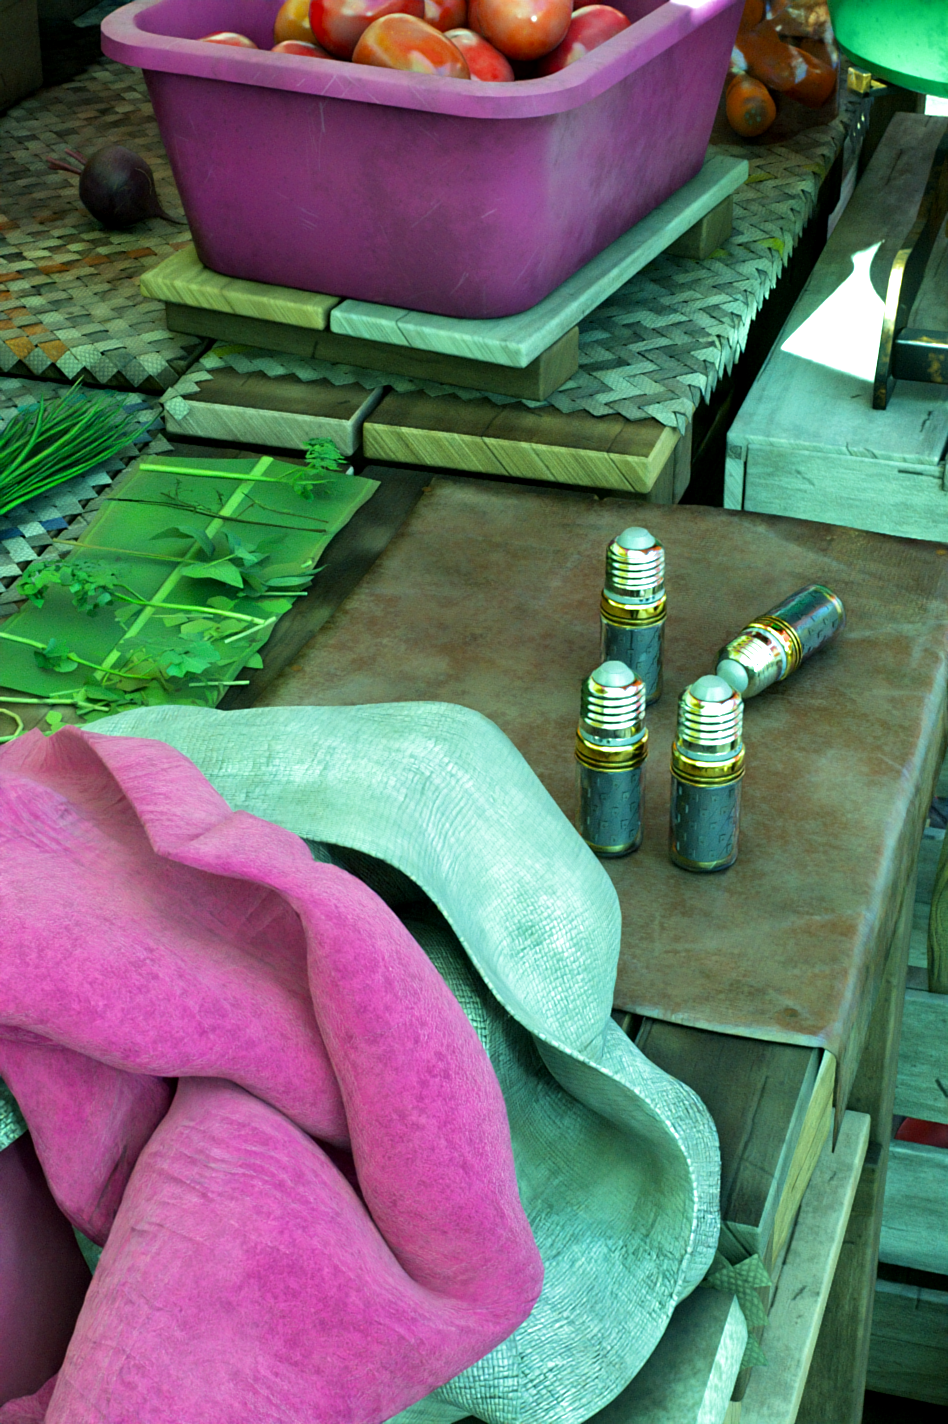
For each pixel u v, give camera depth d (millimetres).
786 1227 1373
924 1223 1795
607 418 1426
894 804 1123
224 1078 756
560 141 1382
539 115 1327
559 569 1311
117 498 1386
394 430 1418
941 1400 1867
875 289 1753
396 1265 744
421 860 837
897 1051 1492
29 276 1605
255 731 888
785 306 1929
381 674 1220
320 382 1468
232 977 749
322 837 822
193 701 1196
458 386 1460
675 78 1519
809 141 1828
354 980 729
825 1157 1434
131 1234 728
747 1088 961
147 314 1552
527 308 1436
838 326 1697
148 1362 705
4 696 1206
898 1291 1833
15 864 755
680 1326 883
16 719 1182
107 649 1238
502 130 1348
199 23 1492
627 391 1454
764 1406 1274
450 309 1426
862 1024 1048
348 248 1432
